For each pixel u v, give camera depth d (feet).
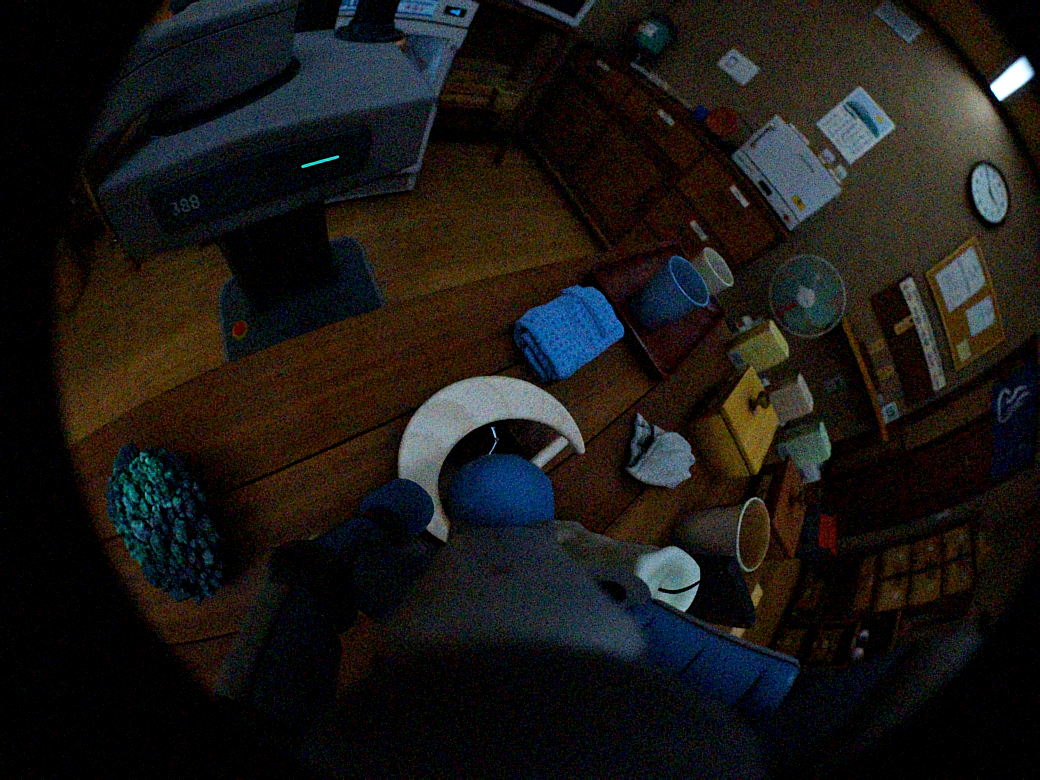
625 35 4.054
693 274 1.071
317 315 1.757
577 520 0.658
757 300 4.783
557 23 2.715
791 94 3.030
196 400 0.275
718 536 0.630
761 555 0.589
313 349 0.512
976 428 2.485
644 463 0.764
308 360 0.495
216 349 1.534
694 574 0.338
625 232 4.736
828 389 4.090
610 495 0.738
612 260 1.110
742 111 3.753
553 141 5.237
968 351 1.831
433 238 3.617
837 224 3.356
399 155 0.669
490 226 4.249
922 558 1.724
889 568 2.253
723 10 2.930
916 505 2.685
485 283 0.852
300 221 1.273
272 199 0.419
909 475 3.984
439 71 2.190
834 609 3.000
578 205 5.231
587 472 0.740
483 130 4.997
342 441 0.474
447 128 4.470
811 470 3.472
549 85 4.702
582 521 0.662
